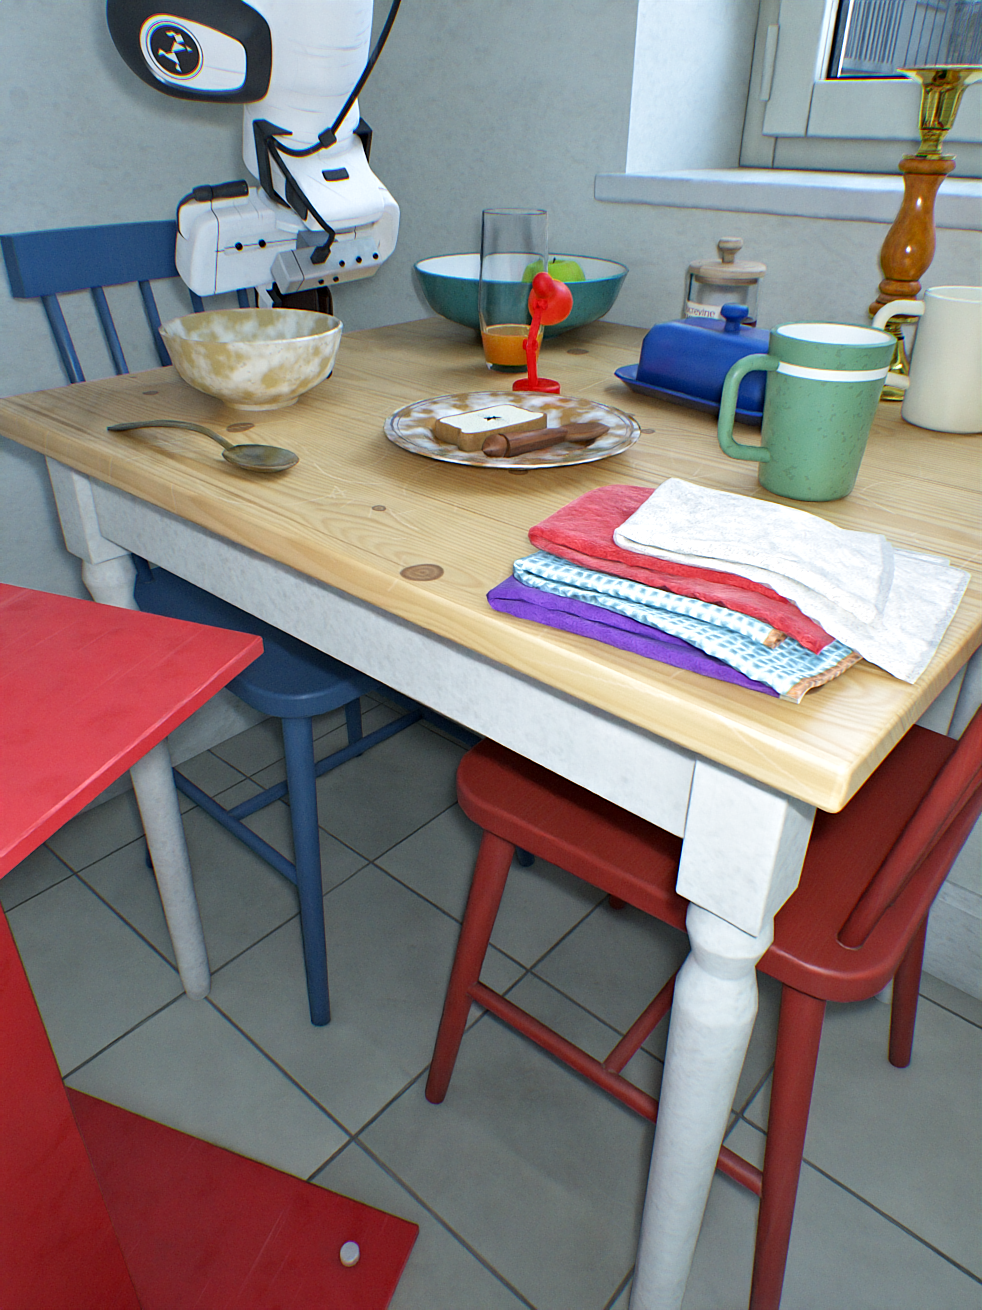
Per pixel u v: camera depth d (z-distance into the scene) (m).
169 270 1.102
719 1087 0.538
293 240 0.799
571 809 0.773
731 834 0.445
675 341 0.787
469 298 0.952
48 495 1.250
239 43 0.626
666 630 0.407
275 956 1.203
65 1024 1.109
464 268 1.112
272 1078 1.051
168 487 0.620
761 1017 1.133
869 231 0.933
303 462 0.654
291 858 1.362
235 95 0.656
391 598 0.503
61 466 0.792
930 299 0.713
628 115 1.053
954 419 0.728
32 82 1.071
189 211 0.733
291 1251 0.880
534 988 1.165
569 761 0.522
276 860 1.082
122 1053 1.076
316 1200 0.921
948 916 1.145
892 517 0.579
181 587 1.123
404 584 0.492
